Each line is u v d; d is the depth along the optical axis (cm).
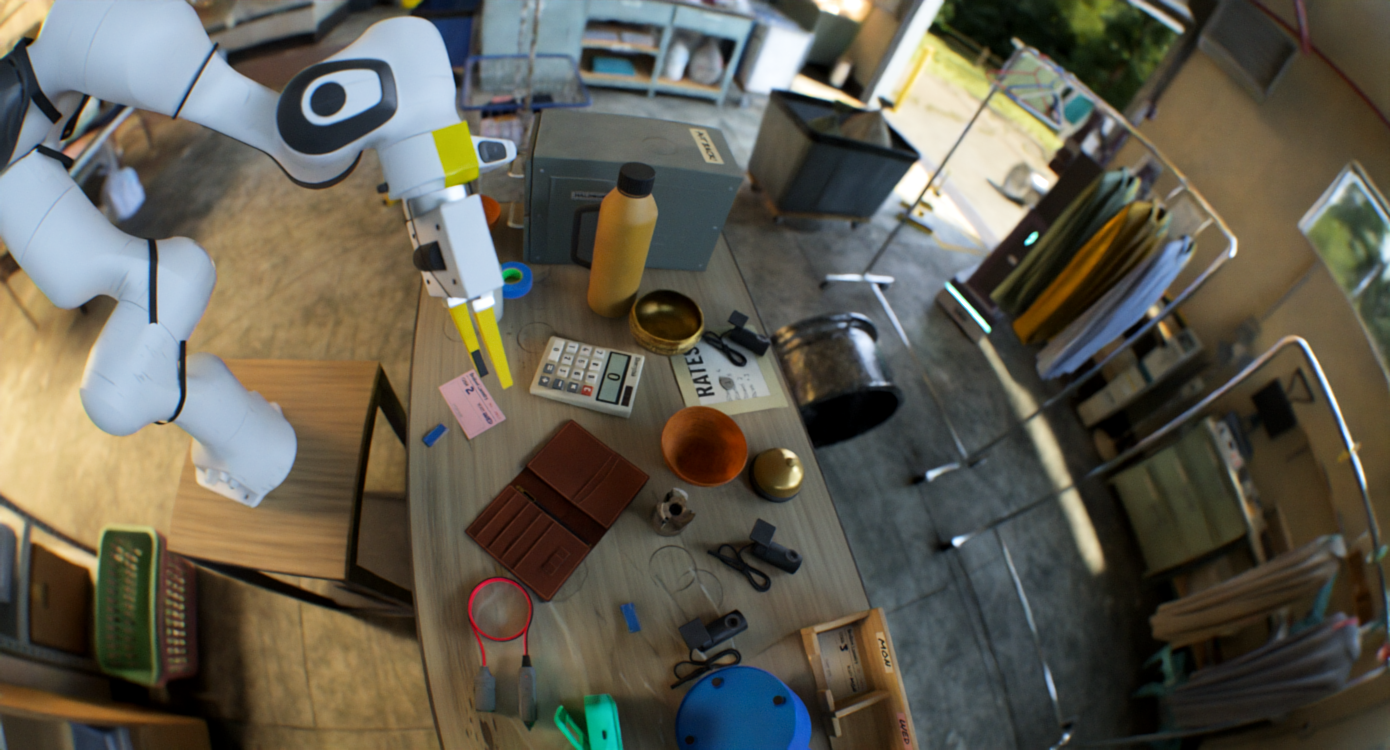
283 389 59.4
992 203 435.1
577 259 69.5
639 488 61.3
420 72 29.7
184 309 29.0
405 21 27.0
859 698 51.9
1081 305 136.2
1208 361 197.3
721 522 62.9
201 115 20.6
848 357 150.3
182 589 77.0
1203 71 146.6
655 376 72.8
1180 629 83.7
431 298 68.1
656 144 69.7
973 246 347.1
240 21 204.3
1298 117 91.1
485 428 59.7
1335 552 40.6
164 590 63.4
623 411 65.4
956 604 165.6
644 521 59.9
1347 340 94.2
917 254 303.0
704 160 70.6
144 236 128.0
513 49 254.0
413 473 53.3
